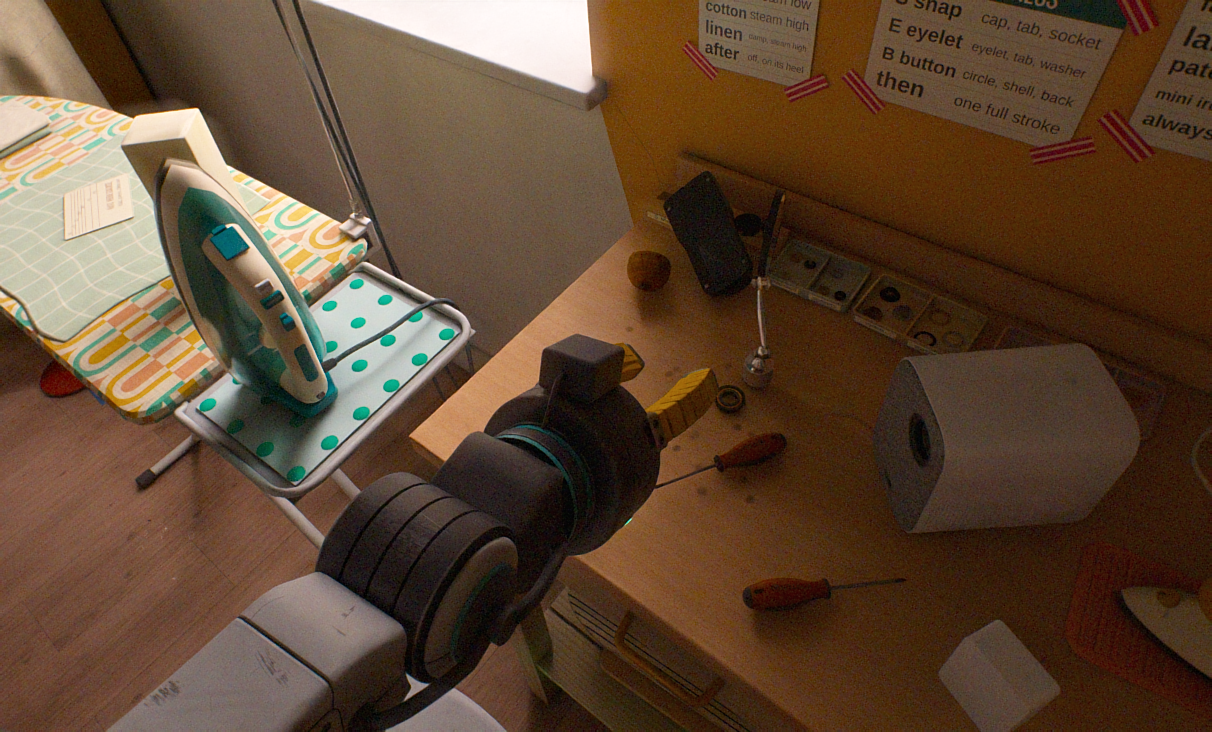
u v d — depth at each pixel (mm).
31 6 1647
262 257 719
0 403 2165
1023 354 646
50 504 1915
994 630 567
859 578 689
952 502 644
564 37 1174
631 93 1062
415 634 268
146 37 2111
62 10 2054
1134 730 589
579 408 372
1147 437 736
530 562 336
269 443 850
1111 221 753
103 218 1142
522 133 1280
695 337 901
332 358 873
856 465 766
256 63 1767
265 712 228
